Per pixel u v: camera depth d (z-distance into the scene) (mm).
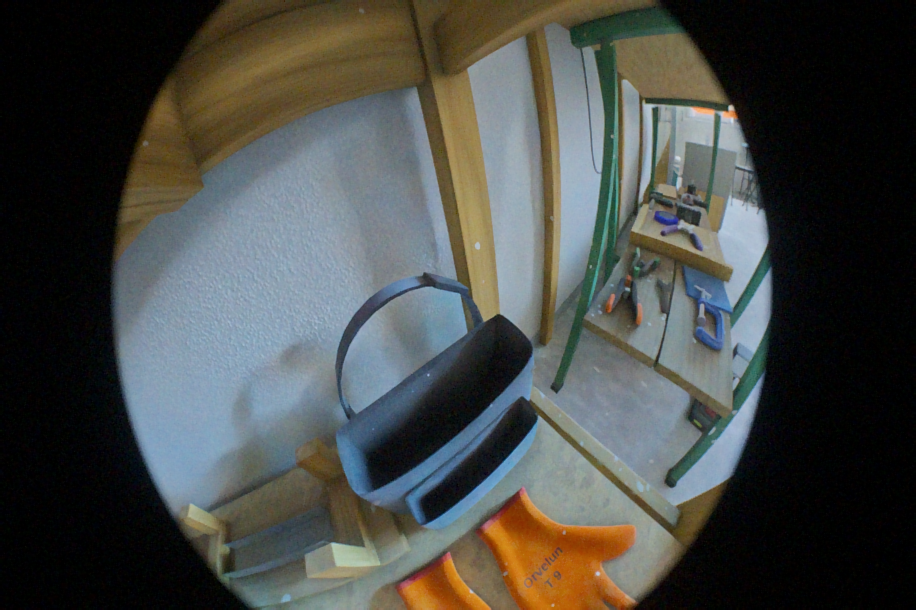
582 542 127
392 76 164
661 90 508
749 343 256
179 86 53
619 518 130
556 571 116
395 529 186
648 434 333
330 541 171
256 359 225
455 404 281
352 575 129
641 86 544
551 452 229
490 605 110
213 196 142
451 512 159
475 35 126
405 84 182
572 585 98
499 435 231
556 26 302
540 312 631
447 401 268
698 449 177
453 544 174
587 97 428
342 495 207
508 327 246
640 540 98
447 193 259
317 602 110
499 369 302
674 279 379
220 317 182
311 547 148
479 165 250
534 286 556
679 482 208
